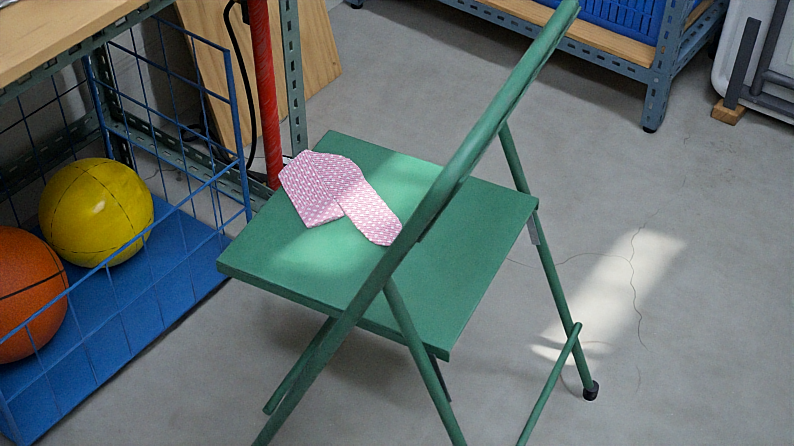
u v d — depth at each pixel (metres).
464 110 2.396
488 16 2.422
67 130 2.003
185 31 1.701
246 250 1.455
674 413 1.787
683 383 1.834
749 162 2.270
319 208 1.512
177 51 2.280
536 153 2.287
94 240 1.833
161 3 1.345
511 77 1.168
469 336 1.908
